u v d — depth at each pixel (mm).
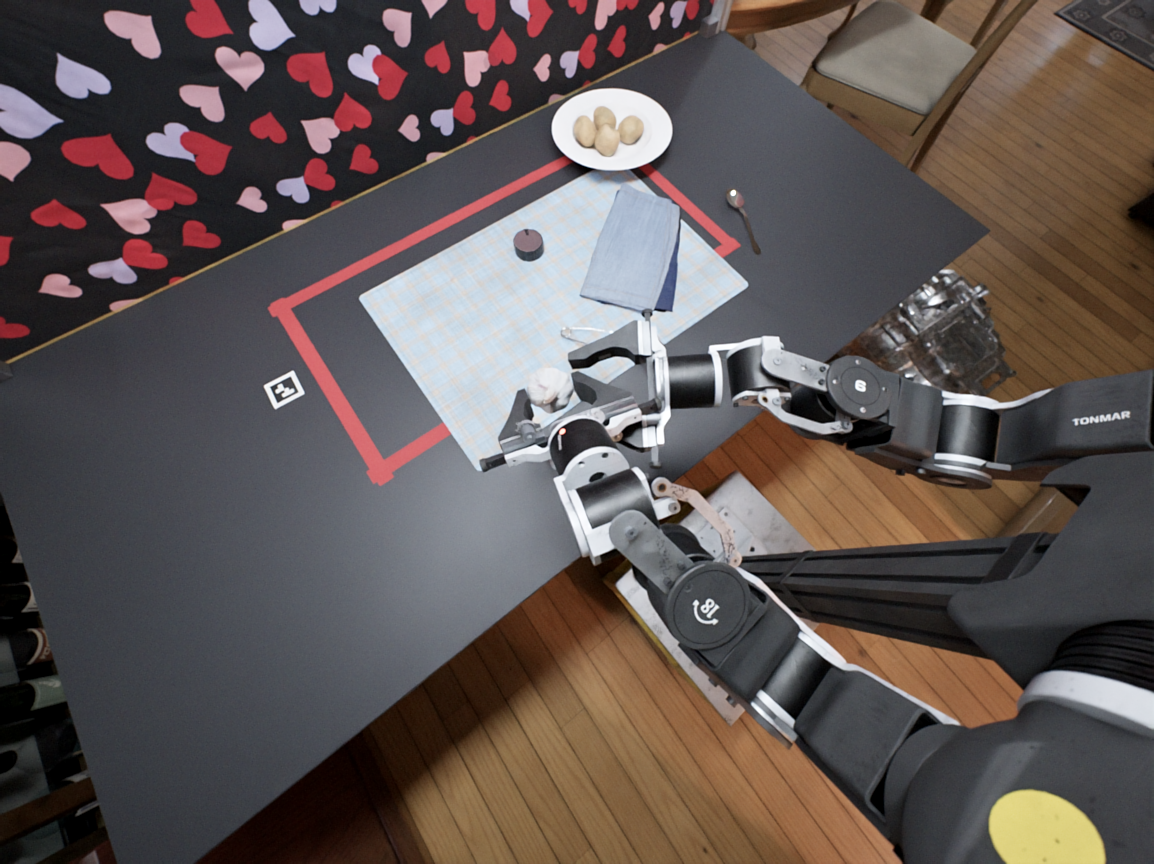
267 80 571
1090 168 1915
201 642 520
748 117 866
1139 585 175
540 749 1120
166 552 554
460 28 662
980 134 1973
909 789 190
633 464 610
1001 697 1191
